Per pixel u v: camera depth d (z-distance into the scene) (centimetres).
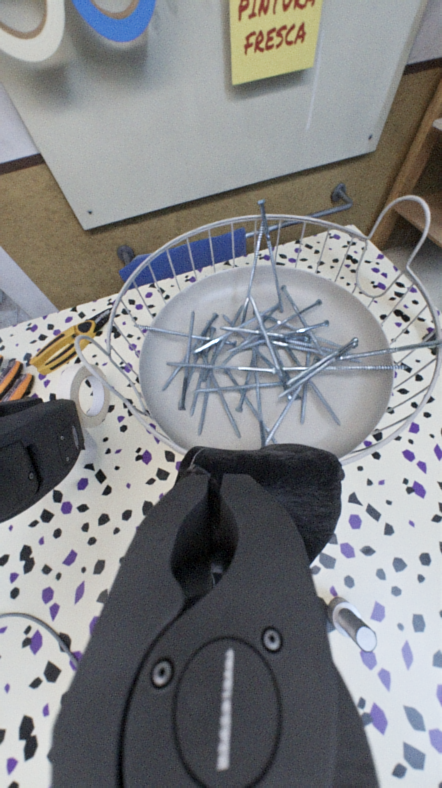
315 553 24.0
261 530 9.6
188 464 21.9
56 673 27.2
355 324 42.2
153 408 37.0
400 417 36.8
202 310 47.6
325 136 53.4
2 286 59.2
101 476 36.2
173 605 7.1
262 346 43.4
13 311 177.5
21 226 50.8
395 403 37.7
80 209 50.1
